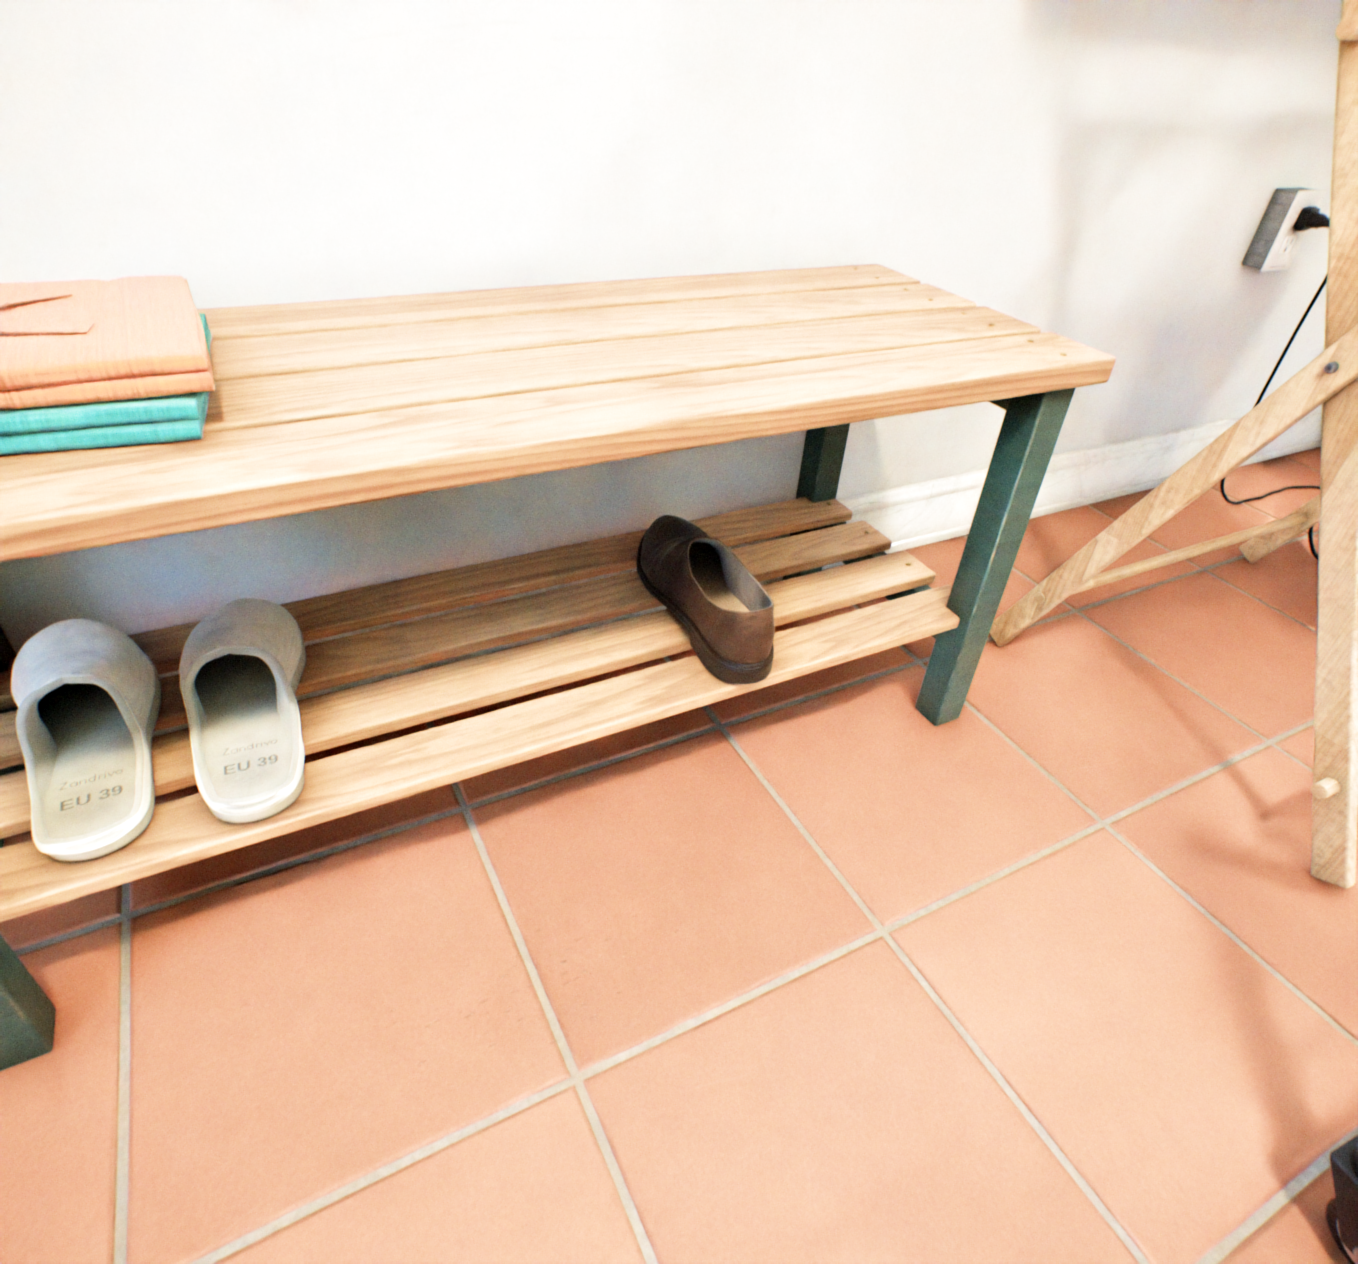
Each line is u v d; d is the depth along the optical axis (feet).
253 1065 2.096
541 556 3.169
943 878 2.704
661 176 2.762
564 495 3.292
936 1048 2.246
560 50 2.420
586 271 2.826
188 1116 1.995
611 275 2.875
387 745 2.326
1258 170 4.118
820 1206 1.927
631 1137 2.019
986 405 4.153
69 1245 1.789
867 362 2.276
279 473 1.546
